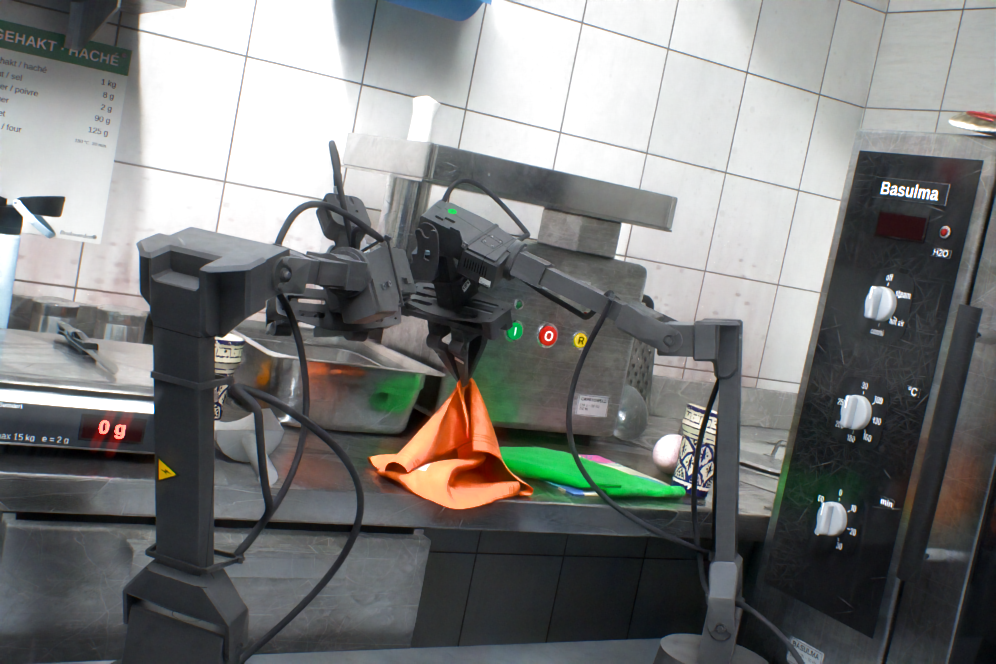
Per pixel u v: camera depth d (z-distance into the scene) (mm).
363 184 2112
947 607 1442
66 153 1864
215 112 1965
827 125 2605
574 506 1574
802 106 2562
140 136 1915
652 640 1631
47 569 1238
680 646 1369
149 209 1942
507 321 1441
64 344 1511
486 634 2408
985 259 1454
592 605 2525
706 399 2546
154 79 1910
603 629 2551
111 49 1869
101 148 1888
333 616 1408
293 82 2019
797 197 2600
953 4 2475
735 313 2573
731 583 1315
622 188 1880
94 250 1911
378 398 1735
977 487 1426
